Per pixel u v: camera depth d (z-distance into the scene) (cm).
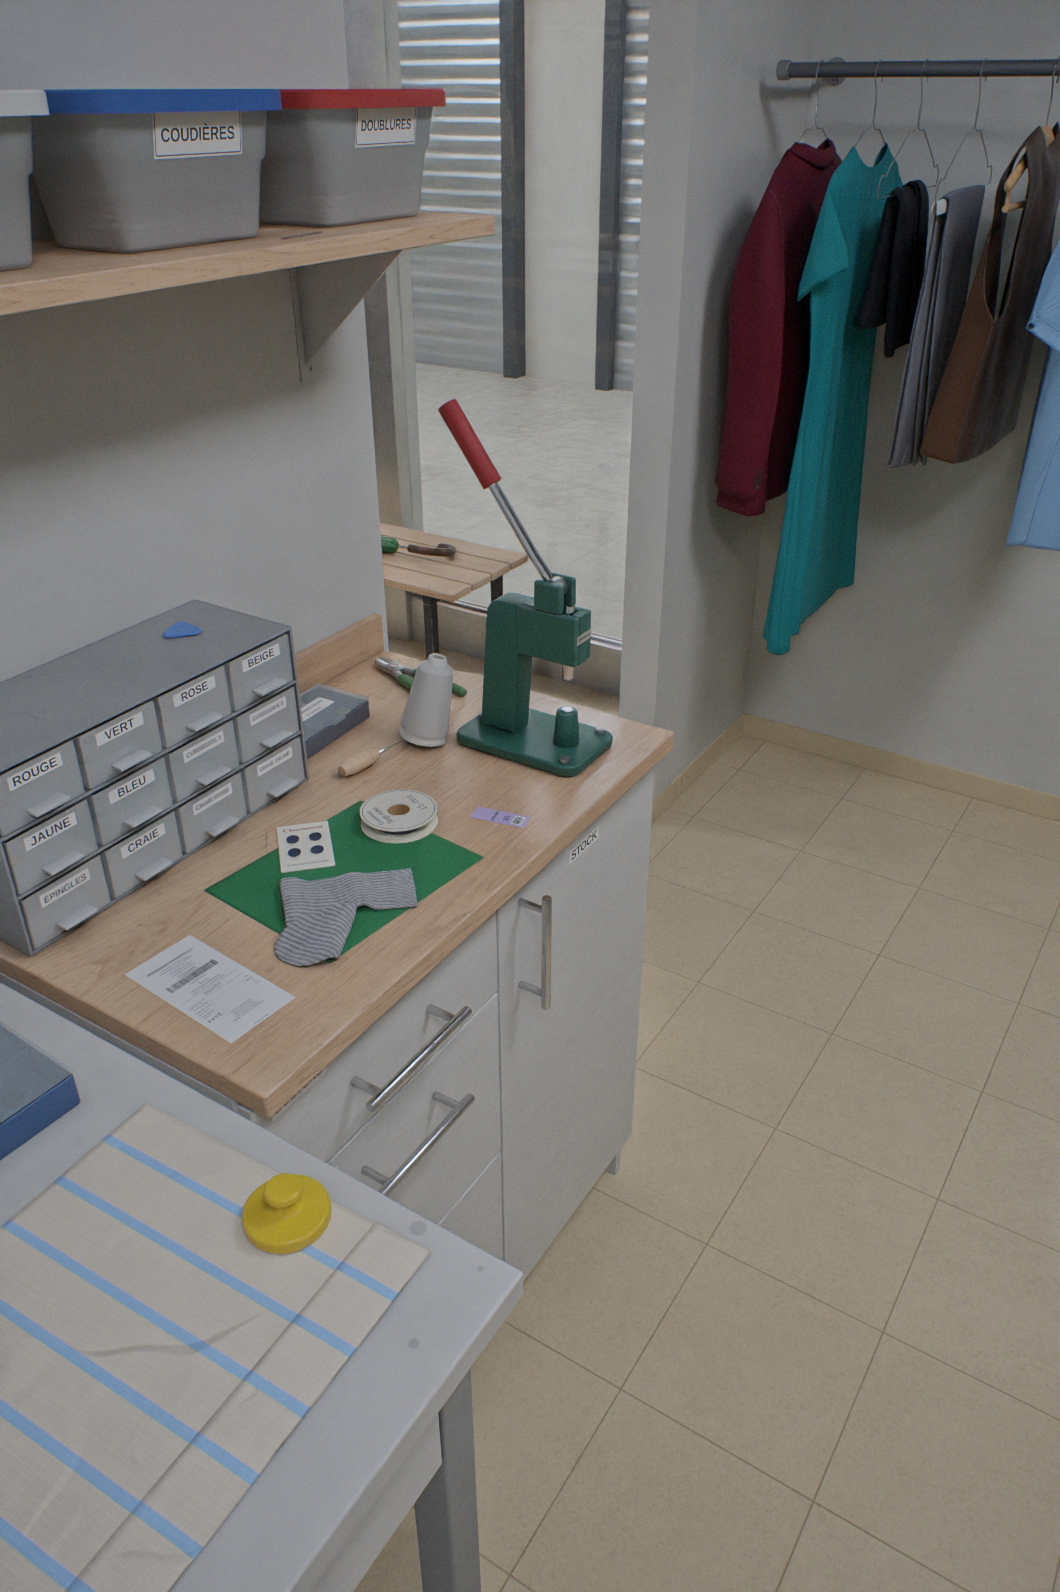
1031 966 255.5
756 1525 156.3
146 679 124.6
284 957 117.1
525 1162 163.5
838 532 283.4
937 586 296.3
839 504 278.2
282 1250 87.1
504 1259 167.4
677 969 254.8
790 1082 225.9
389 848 134.3
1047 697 293.7
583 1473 162.2
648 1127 216.1
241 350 143.9
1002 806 312.3
